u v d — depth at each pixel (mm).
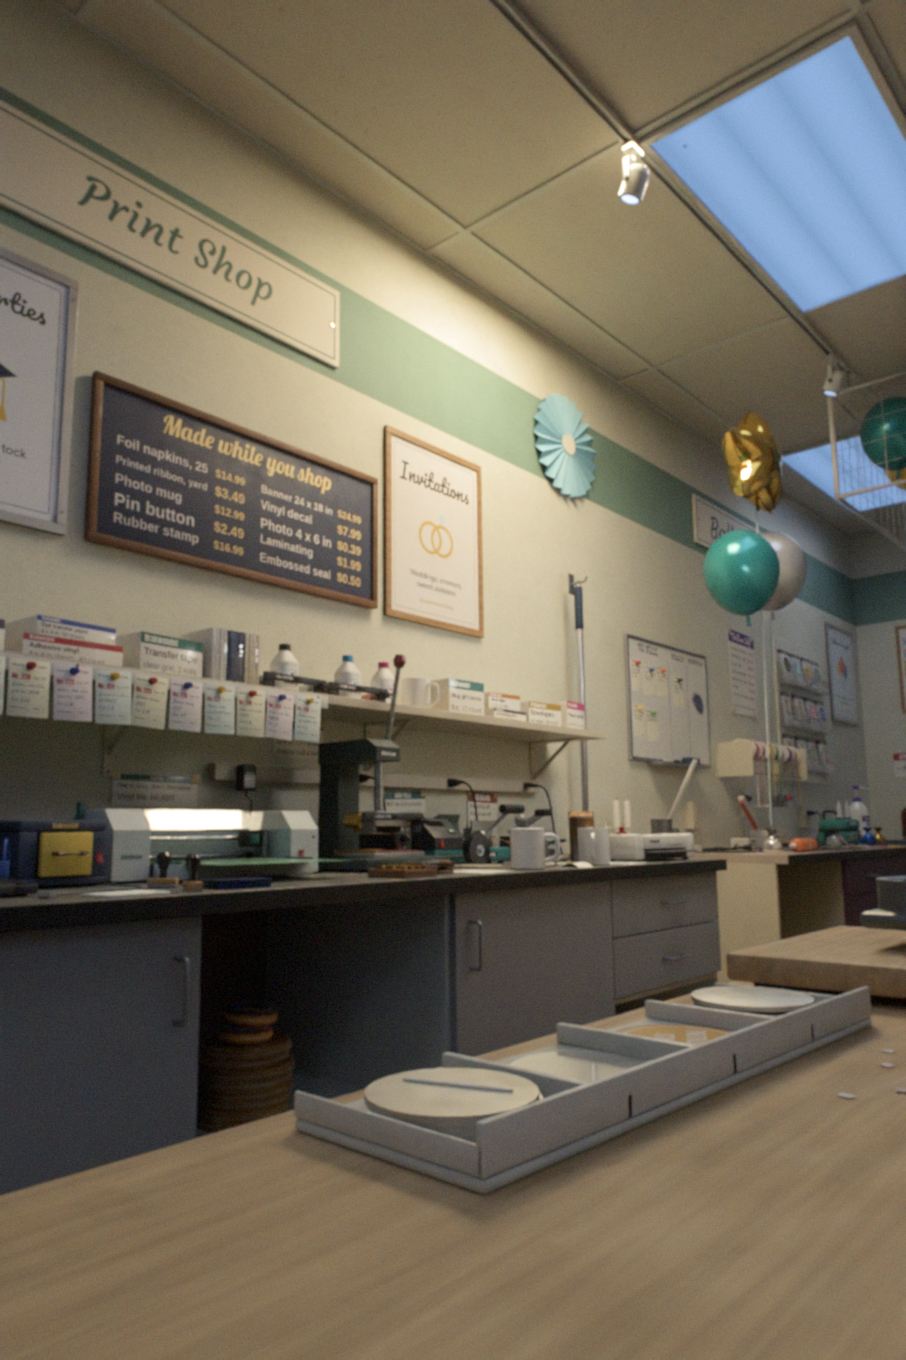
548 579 3449
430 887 1840
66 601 2026
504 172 2730
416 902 1994
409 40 2271
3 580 1928
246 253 2499
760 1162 261
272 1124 299
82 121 2181
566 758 3413
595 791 3537
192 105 2431
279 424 2540
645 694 3880
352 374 2777
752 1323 176
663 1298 186
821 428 4503
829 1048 395
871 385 4067
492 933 2015
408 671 2824
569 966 2216
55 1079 1280
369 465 2790
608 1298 186
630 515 3972
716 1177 250
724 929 3353
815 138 2580
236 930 2251
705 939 2746
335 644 2610
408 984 1985
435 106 2479
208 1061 1755
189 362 2337
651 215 2927
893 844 4720
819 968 502
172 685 1911
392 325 2937
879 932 631
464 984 1930
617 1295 187
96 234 2163
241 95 2435
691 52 2315
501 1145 245
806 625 5423
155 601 2192
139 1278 196
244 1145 279
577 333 3620
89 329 2137
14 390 1979
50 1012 1284
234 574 2348
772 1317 178
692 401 4187
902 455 3850
